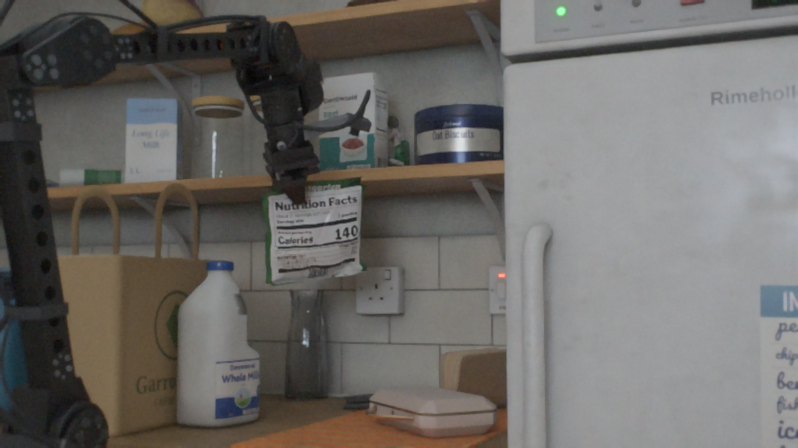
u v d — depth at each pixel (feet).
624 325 3.149
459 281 5.529
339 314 5.817
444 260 5.574
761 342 2.979
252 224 6.135
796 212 2.967
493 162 4.721
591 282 3.202
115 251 4.989
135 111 5.748
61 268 4.353
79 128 6.747
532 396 3.064
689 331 3.068
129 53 3.385
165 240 6.393
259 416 4.851
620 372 3.144
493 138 4.931
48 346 2.994
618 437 3.132
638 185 3.163
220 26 5.413
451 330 5.528
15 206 2.940
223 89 6.294
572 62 3.285
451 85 5.663
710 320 3.045
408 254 5.666
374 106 5.150
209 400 4.412
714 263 3.052
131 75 6.387
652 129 3.157
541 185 3.292
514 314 3.299
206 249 6.225
